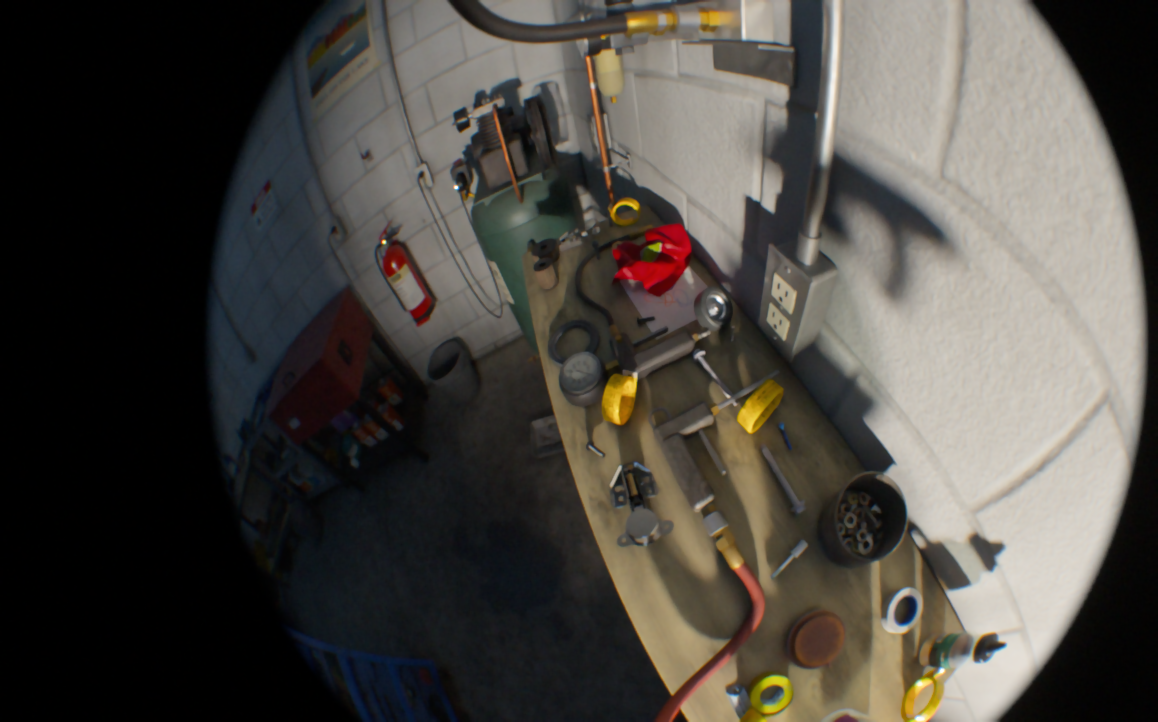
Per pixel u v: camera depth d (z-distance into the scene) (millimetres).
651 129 568
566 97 1145
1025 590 92
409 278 1125
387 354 1291
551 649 856
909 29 106
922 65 117
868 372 307
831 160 223
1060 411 90
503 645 835
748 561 299
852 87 183
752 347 475
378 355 1338
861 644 212
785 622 250
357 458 1155
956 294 176
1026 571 100
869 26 133
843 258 284
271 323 657
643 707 710
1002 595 124
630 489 344
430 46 646
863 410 328
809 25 178
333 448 1210
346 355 874
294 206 553
